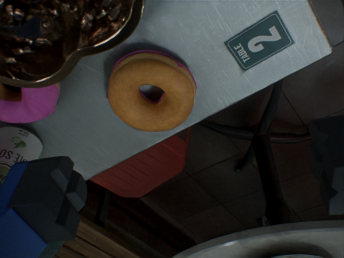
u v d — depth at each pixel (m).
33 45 0.306
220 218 1.943
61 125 0.447
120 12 0.265
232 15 0.336
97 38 0.268
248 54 0.365
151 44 0.360
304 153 1.550
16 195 0.083
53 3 0.305
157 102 0.399
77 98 0.415
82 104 0.421
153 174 0.985
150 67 0.340
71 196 0.094
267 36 0.350
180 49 0.363
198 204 1.856
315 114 1.389
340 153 0.070
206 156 1.586
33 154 0.428
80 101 0.418
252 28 0.344
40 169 0.088
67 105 0.423
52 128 0.451
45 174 0.086
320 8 1.088
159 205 1.875
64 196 0.091
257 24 0.341
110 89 0.362
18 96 0.392
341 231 0.601
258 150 1.295
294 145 1.516
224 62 0.373
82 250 1.311
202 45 0.359
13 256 0.084
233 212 1.897
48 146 0.475
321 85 1.291
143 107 0.383
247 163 1.501
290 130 1.455
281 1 0.325
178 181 1.723
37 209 0.081
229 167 1.635
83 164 0.500
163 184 1.744
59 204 0.086
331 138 0.073
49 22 0.302
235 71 0.380
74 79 0.395
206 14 0.336
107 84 0.398
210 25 0.344
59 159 0.089
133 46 0.363
